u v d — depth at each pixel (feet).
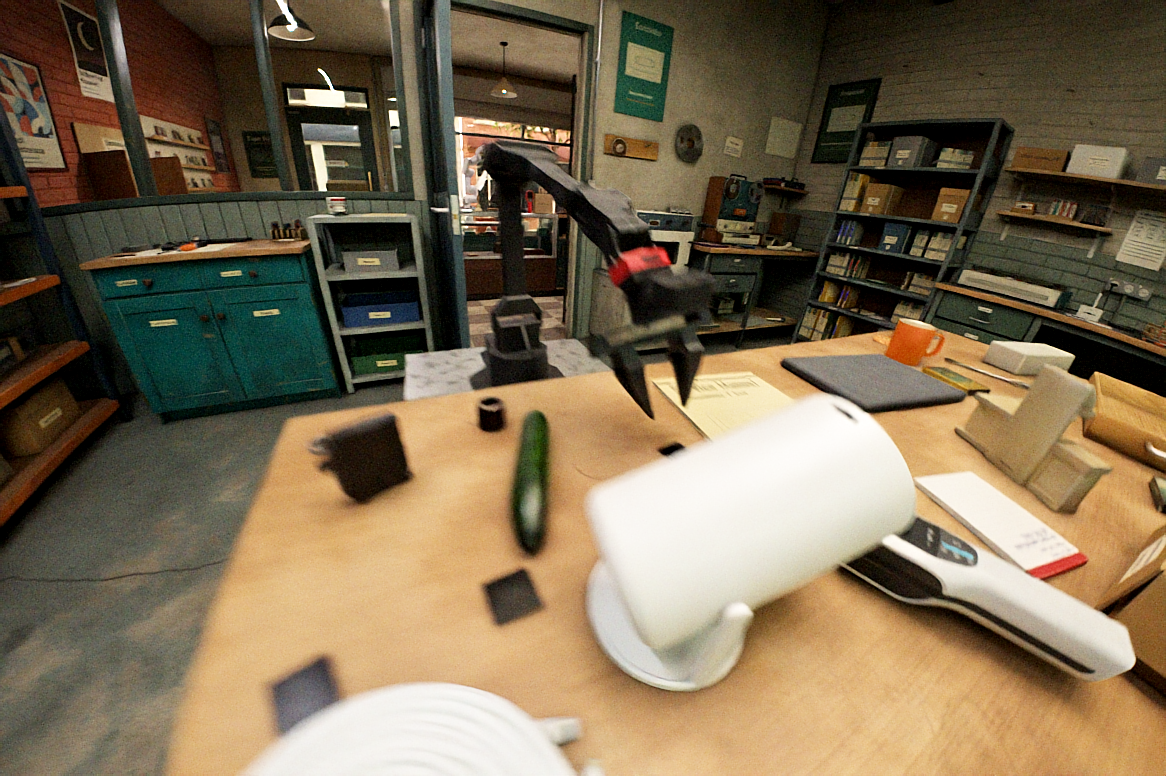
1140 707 0.592
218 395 5.617
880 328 8.527
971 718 0.639
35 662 2.268
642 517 0.638
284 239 5.865
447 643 0.772
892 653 0.778
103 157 6.236
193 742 0.543
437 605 0.847
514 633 0.803
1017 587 0.718
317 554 0.938
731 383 2.030
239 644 0.712
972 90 6.504
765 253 9.009
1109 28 4.329
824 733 0.641
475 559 0.970
